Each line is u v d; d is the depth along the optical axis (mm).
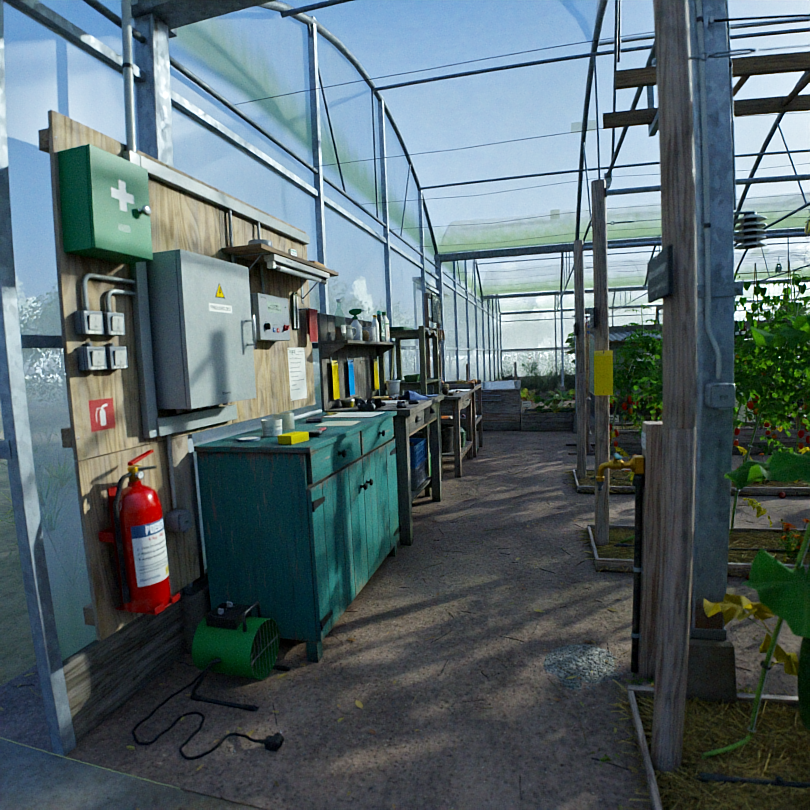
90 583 1572
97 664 1677
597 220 2815
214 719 1698
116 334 1635
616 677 1836
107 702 1707
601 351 2844
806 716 1201
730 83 1455
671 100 1170
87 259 1570
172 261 1774
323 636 2032
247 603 2081
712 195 1489
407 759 1500
